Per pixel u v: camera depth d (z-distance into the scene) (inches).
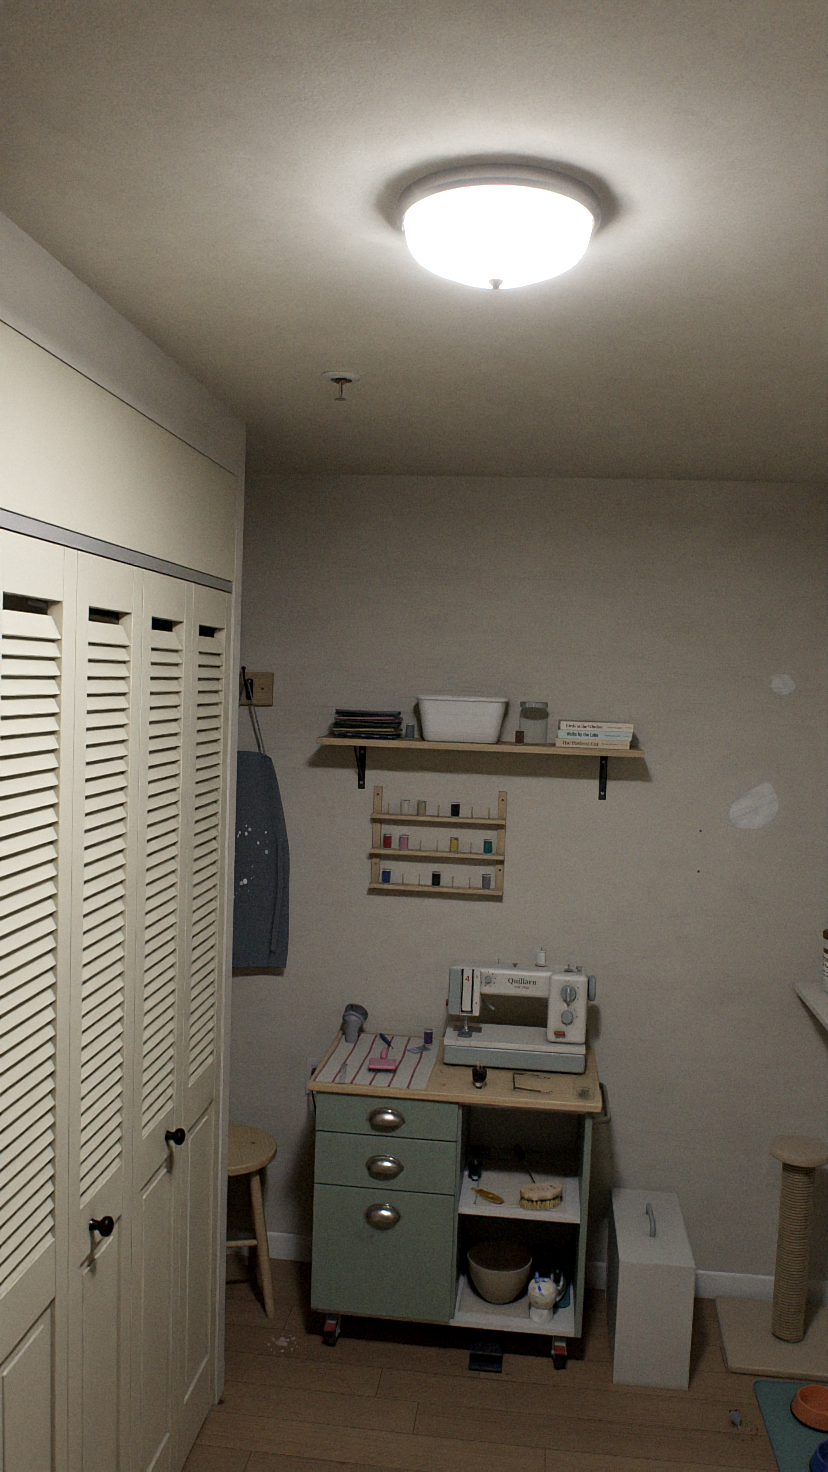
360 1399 111.36
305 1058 136.94
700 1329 125.59
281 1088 137.50
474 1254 124.35
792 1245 121.22
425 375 87.98
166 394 84.60
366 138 49.09
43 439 64.60
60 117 47.83
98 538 73.23
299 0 38.88
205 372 89.13
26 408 62.31
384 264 64.37
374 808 133.89
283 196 55.47
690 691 129.29
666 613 129.18
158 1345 92.32
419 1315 117.36
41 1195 69.08
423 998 134.81
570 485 129.77
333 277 66.78
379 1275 117.66
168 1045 92.25
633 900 131.24
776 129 46.77
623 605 129.72
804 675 127.66
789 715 128.08
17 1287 65.59
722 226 57.13
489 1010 133.92
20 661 64.30
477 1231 133.50
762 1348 120.48
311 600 134.07
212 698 101.30
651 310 70.62
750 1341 121.78
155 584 84.66
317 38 41.27
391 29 40.52
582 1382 115.27
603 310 71.00
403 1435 106.08
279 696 135.11
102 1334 79.74
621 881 131.30
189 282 68.36
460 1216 121.71
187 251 63.24
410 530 132.24
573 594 130.34
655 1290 114.08
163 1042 91.63
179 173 53.15
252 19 40.13
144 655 82.87
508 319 73.52
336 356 83.52
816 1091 129.77
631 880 131.15
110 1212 80.20
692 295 67.56
